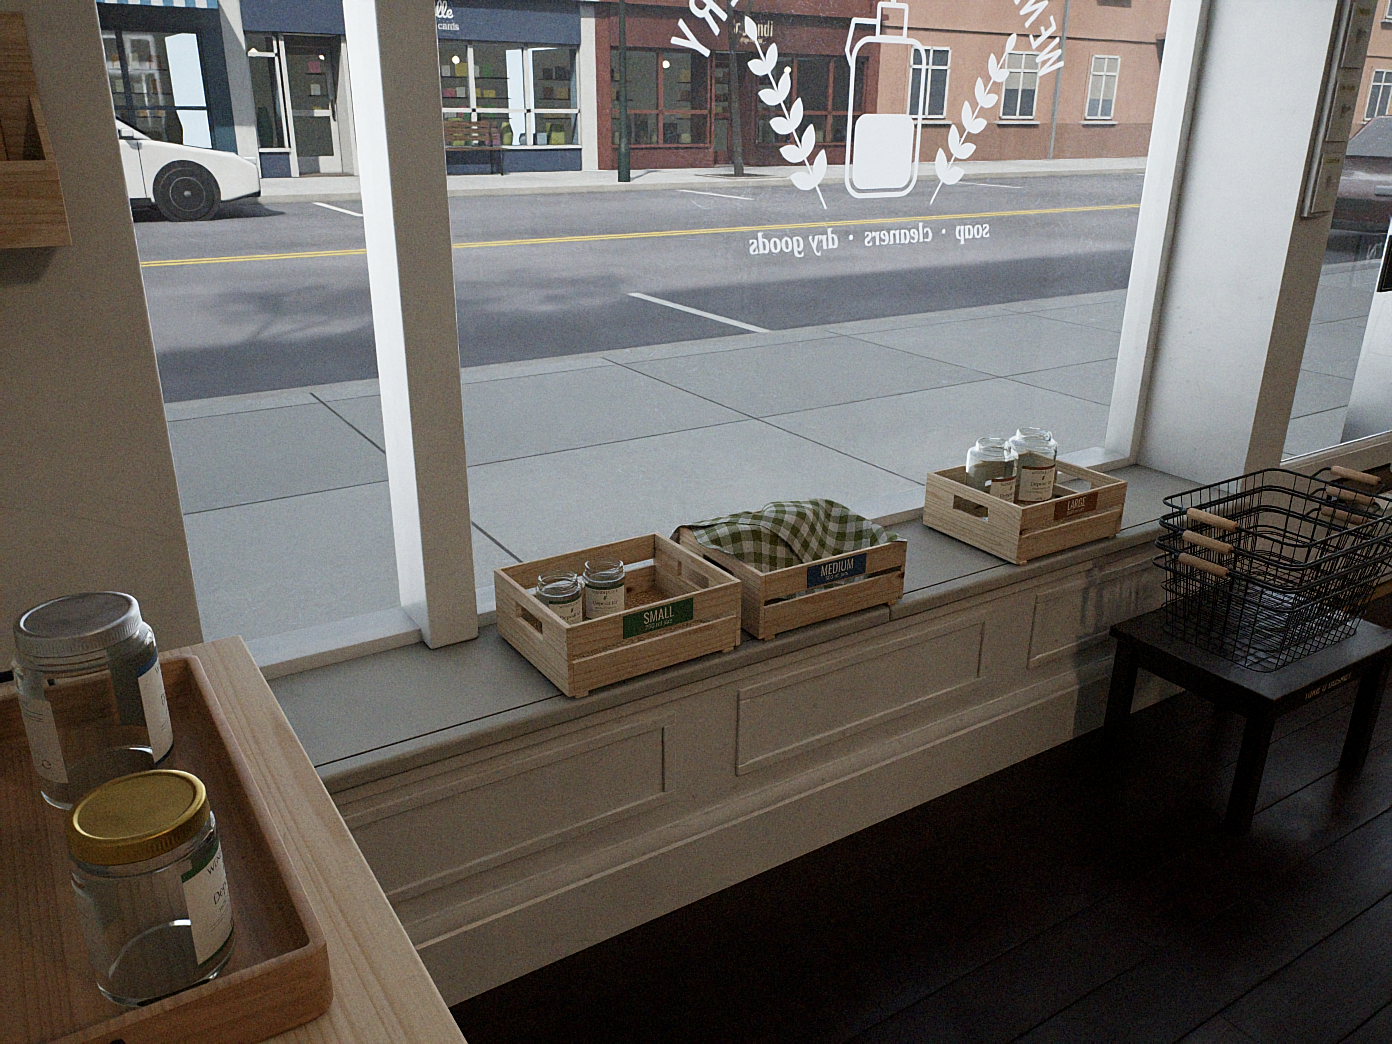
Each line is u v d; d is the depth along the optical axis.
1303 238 2.248
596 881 1.698
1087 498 2.078
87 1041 0.502
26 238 0.986
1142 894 1.863
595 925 1.726
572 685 1.548
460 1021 1.590
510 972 1.659
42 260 1.068
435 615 1.676
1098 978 1.682
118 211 1.090
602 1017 1.599
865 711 1.952
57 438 1.122
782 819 1.892
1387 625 2.850
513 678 1.612
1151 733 2.344
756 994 1.644
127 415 1.151
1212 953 1.735
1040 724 2.238
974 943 1.749
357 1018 0.572
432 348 1.544
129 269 1.111
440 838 1.535
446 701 1.548
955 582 1.956
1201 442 2.472
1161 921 1.802
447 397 1.578
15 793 0.740
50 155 0.987
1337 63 2.102
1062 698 2.252
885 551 1.817
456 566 1.670
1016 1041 1.567
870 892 1.860
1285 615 2.203
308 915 0.579
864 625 1.830
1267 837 2.013
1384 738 2.336
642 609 1.577
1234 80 2.256
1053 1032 1.583
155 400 1.162
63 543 1.156
